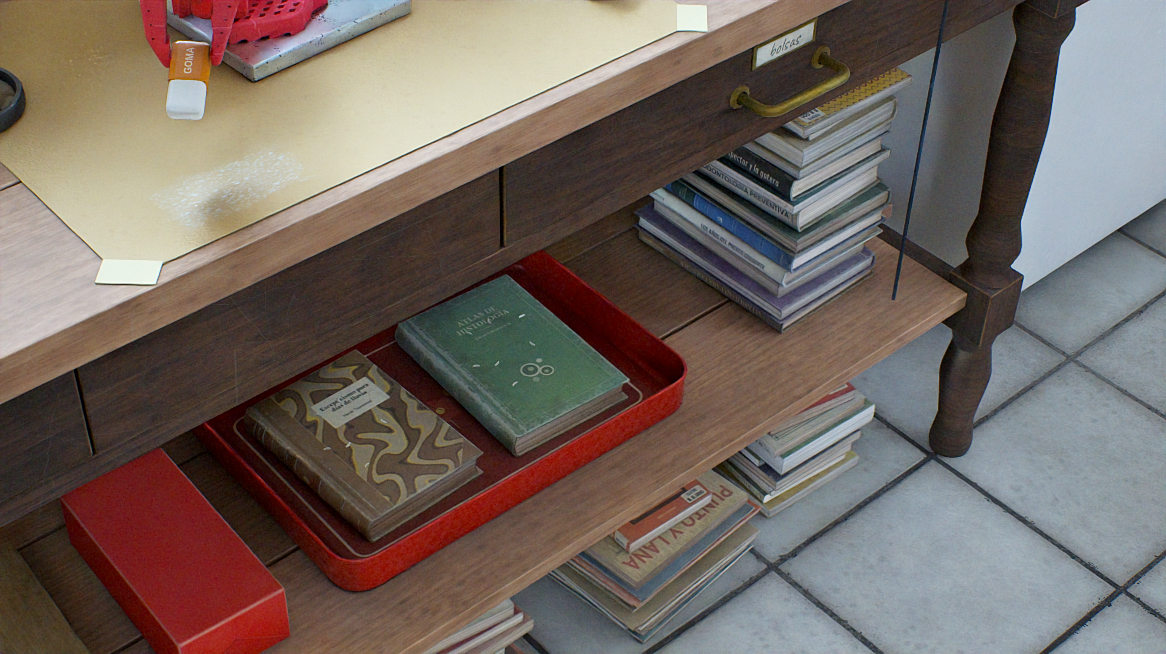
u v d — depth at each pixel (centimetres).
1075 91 212.5
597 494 172.0
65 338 104.3
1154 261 245.1
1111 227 241.3
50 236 110.5
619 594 187.6
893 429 218.0
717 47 132.9
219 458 173.0
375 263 126.2
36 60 125.9
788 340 190.3
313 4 128.6
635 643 191.3
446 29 130.3
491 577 163.5
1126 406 222.1
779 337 190.6
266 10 126.1
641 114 137.9
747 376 185.7
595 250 201.7
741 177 184.0
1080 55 208.5
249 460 174.4
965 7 162.7
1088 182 228.6
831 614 195.0
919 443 216.2
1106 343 231.4
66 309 105.1
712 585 197.9
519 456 175.1
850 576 199.4
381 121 120.9
